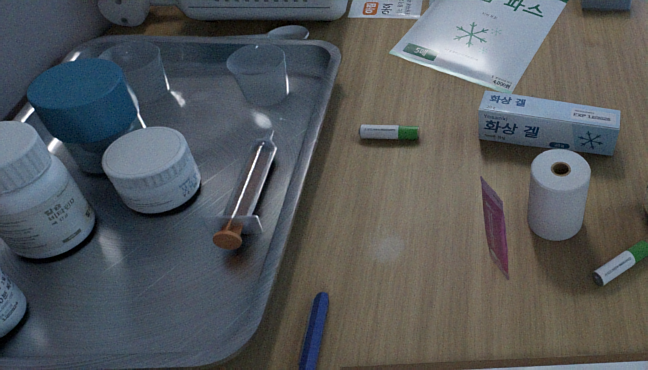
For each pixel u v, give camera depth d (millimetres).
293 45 505
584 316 372
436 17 569
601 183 453
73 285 359
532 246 407
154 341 338
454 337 356
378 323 359
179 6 556
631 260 393
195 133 455
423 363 340
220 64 508
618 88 536
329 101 463
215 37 503
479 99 511
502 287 383
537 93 522
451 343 353
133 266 371
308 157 415
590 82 539
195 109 473
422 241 403
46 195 346
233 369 333
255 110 477
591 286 388
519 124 459
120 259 374
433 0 604
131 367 305
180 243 385
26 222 345
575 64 556
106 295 356
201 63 506
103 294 356
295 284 373
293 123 470
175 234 390
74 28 502
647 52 578
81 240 376
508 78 528
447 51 541
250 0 535
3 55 429
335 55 498
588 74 547
